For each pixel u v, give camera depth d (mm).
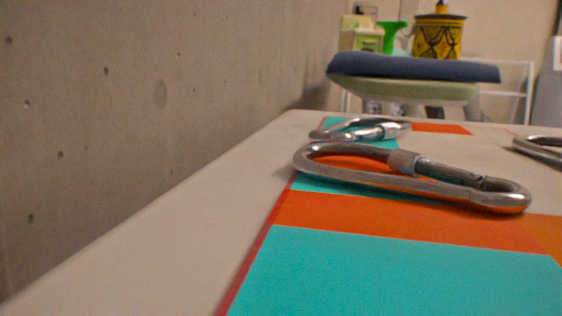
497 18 2309
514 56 2332
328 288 135
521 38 2304
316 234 176
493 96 2401
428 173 252
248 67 542
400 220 195
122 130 269
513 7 2280
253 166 284
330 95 1883
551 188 254
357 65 697
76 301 126
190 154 382
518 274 149
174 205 208
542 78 2132
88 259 151
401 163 264
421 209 210
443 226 189
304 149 279
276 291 132
